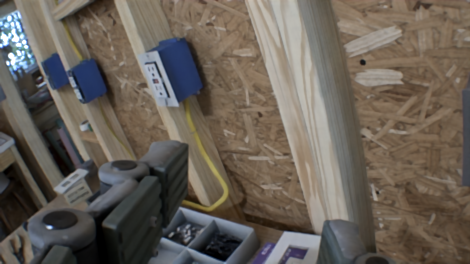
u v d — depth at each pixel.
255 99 0.650
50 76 1.024
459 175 0.372
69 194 0.966
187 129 0.737
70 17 0.891
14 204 2.409
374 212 0.491
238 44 0.603
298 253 0.523
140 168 0.097
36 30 0.995
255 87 0.634
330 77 0.474
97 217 0.072
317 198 0.568
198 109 0.755
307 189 0.571
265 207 0.815
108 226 0.067
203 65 0.686
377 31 0.352
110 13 0.787
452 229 0.415
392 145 0.415
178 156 0.117
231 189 0.848
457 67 0.314
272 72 0.487
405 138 0.398
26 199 2.496
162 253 0.689
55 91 1.085
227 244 0.634
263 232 0.669
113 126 1.036
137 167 0.098
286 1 0.412
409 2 0.312
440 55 0.320
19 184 2.448
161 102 0.669
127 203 0.077
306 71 0.452
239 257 0.590
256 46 0.582
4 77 1.746
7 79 1.763
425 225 0.443
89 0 0.687
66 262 0.054
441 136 0.365
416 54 0.337
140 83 0.862
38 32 1.002
